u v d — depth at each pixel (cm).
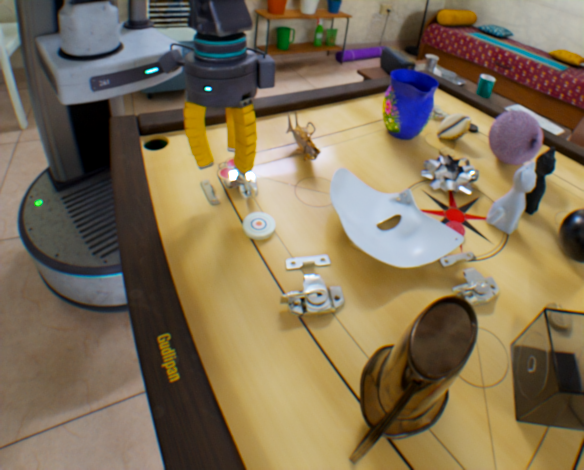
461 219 41.7
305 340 23.2
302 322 25.0
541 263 33.8
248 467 12.6
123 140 42.5
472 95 83.1
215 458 12.0
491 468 13.2
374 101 76.0
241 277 28.6
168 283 24.2
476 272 31.5
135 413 41.1
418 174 51.4
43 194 66.6
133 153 40.5
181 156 45.3
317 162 50.9
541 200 46.5
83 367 45.8
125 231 28.2
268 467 12.9
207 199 38.4
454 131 61.0
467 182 46.2
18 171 93.0
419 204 44.3
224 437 13.4
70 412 36.7
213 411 14.8
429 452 14.6
